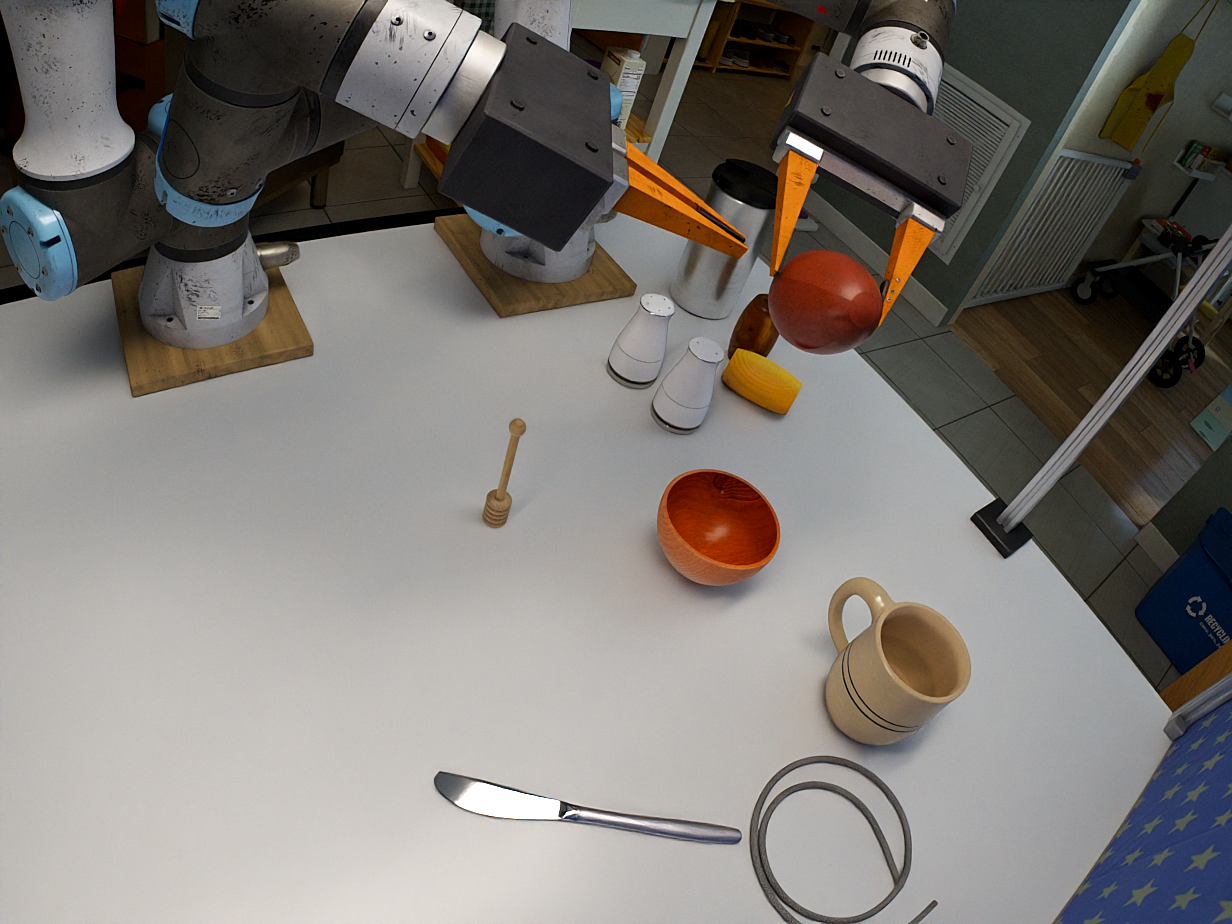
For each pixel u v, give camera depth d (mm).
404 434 658
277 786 432
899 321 2588
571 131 312
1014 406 2458
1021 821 557
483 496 639
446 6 299
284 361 673
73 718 407
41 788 370
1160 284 3909
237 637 490
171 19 268
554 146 295
